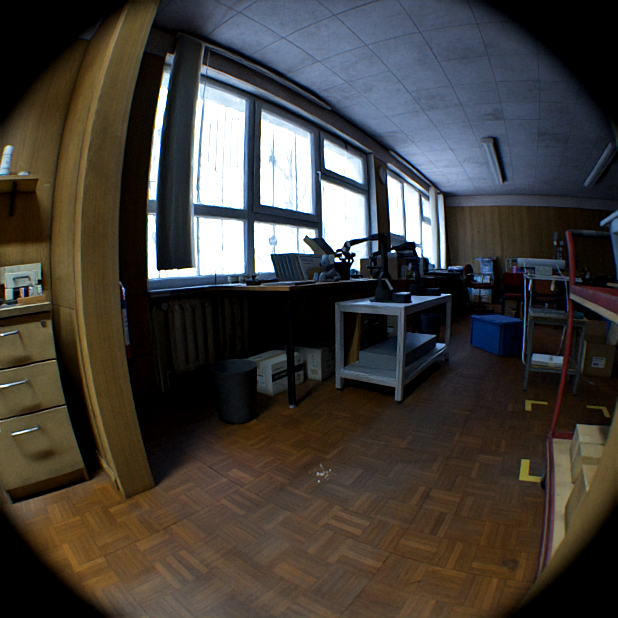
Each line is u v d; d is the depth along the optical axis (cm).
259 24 171.3
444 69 223.3
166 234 186.5
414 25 164.4
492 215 708.8
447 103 293.3
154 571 62.7
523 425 138.8
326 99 312.2
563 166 398.4
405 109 325.5
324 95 302.4
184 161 188.7
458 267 584.7
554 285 259.2
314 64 237.8
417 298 228.3
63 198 108.7
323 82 273.0
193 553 73.7
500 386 198.2
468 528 78.4
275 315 316.4
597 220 526.7
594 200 520.4
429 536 79.0
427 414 170.2
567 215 580.1
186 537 80.4
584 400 148.8
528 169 463.2
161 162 179.0
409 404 186.5
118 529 76.9
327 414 179.8
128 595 50.6
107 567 58.6
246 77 232.3
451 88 257.4
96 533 71.7
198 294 243.5
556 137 302.3
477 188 660.8
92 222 83.9
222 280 256.9
